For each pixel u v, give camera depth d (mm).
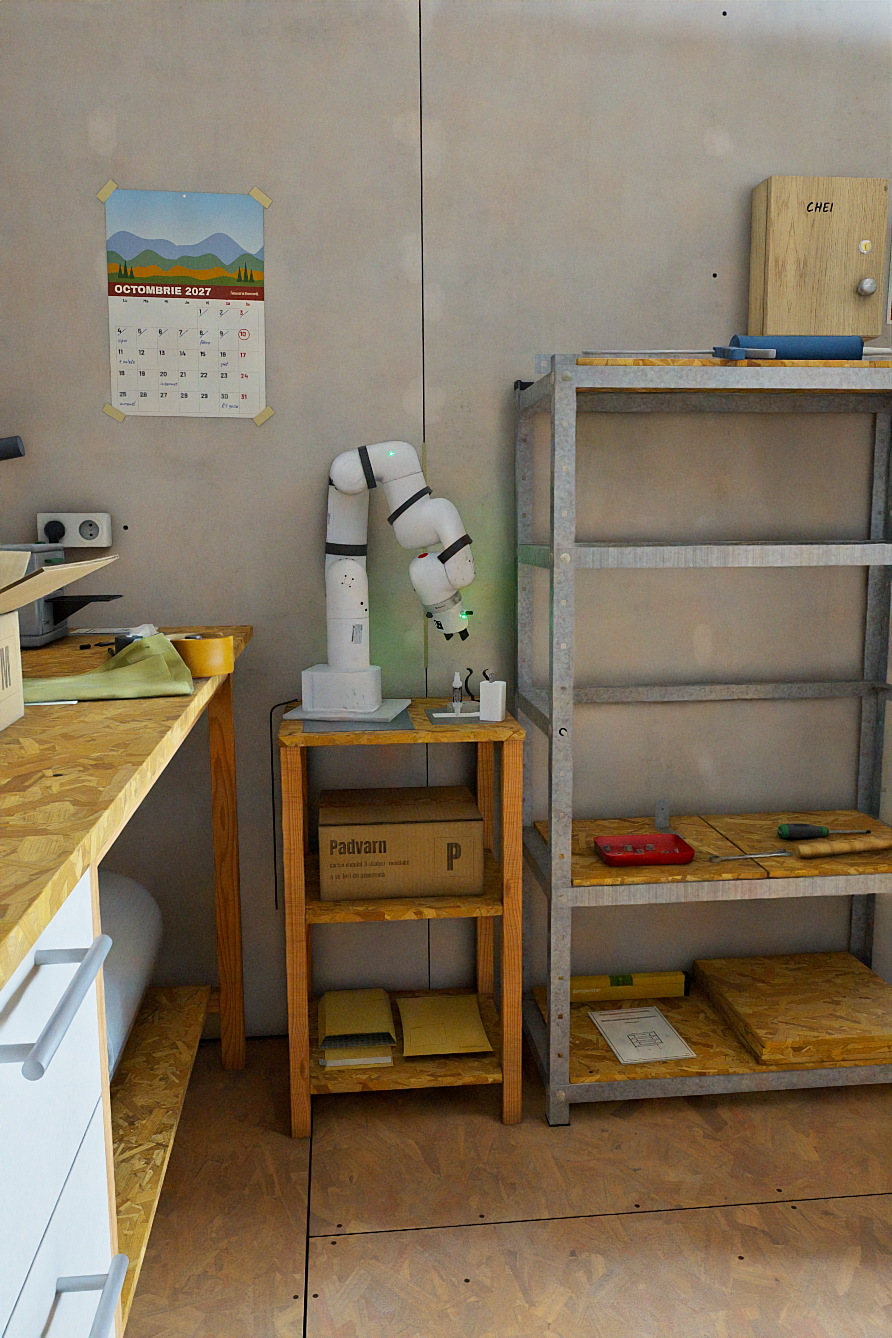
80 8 1956
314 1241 1627
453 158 2060
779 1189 1745
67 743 972
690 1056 1990
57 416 2050
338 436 2110
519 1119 1939
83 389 2048
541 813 2262
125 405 2059
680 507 2201
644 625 2228
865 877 1924
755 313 2123
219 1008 2127
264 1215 1689
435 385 2116
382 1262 1580
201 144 2009
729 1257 1585
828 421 2209
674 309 2144
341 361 2091
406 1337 1434
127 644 1347
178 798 2177
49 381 2040
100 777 840
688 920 2331
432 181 2061
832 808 2330
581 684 2232
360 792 2100
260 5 1986
